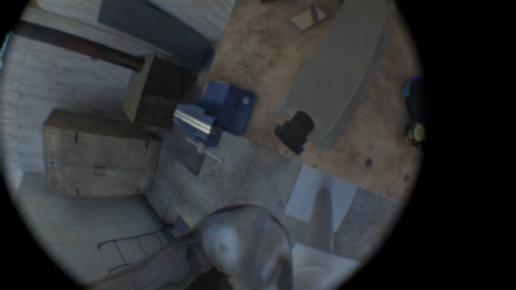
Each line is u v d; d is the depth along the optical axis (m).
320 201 0.621
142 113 1.322
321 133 0.092
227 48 0.502
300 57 0.330
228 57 0.492
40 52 1.066
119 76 2.133
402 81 0.139
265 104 0.381
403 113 0.136
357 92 0.086
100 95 1.987
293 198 0.952
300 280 0.167
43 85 1.241
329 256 0.180
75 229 0.999
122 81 2.194
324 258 0.186
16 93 0.883
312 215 0.529
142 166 2.060
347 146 0.229
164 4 0.870
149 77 1.273
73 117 1.570
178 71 1.459
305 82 0.096
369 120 0.201
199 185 1.617
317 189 0.848
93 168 1.511
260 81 0.400
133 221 1.717
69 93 1.600
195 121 0.358
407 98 0.123
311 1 0.309
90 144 1.443
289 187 1.008
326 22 0.281
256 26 0.434
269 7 0.408
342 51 0.076
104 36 1.746
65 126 1.244
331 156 0.250
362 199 0.586
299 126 0.097
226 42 0.510
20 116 0.989
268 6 0.411
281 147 0.333
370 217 0.483
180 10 0.922
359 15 0.061
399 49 0.137
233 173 1.371
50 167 1.064
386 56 0.168
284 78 0.355
